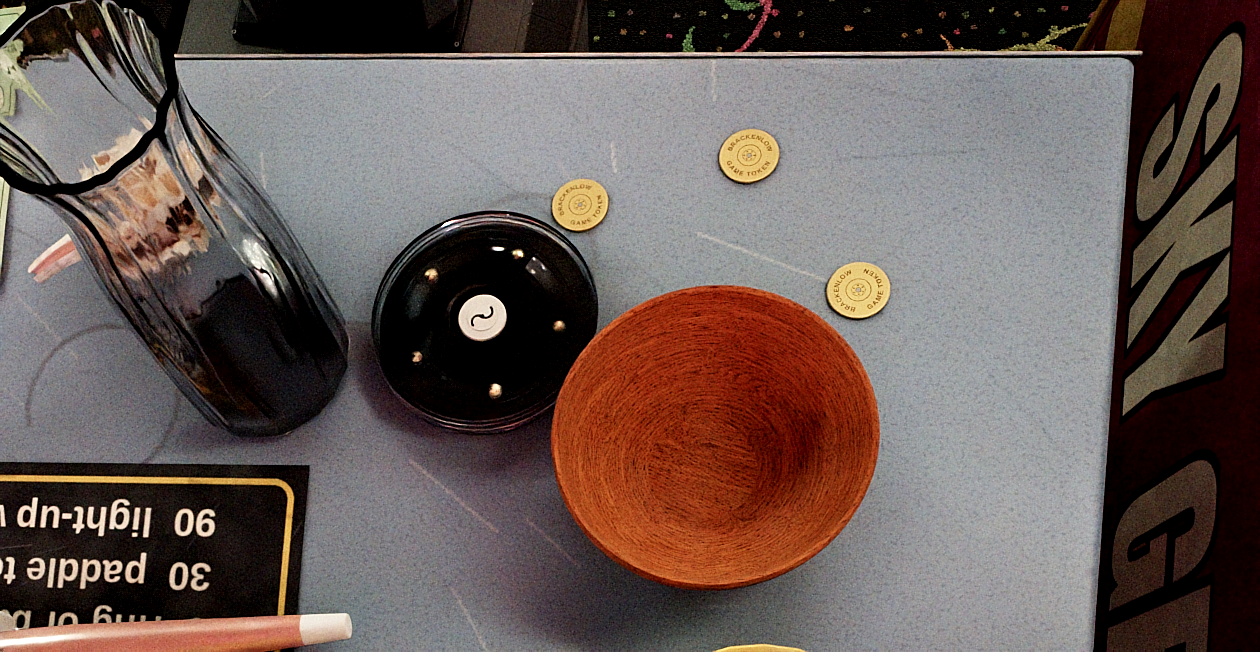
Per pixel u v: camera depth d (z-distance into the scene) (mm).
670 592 493
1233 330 593
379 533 525
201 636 506
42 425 570
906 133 502
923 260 492
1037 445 471
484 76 548
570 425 473
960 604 468
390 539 523
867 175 502
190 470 548
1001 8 1402
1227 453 584
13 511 565
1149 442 679
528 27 1252
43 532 560
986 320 483
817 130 510
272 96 570
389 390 534
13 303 584
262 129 569
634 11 1502
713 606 489
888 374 488
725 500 486
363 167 554
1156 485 662
